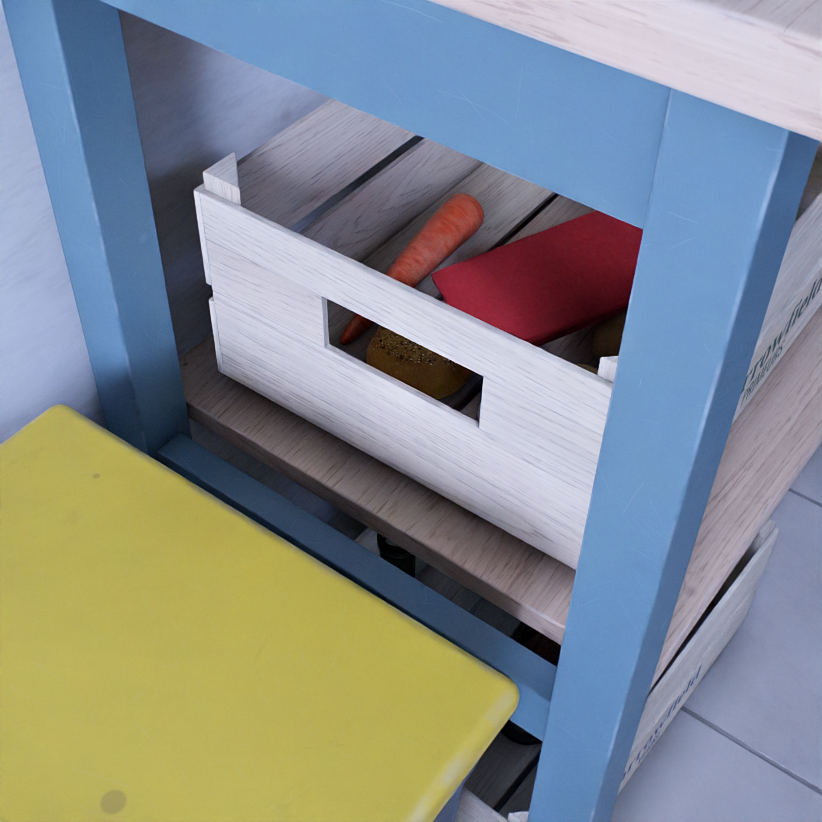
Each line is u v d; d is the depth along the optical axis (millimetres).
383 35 433
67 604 545
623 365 443
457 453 667
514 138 423
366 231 848
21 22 562
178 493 595
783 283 683
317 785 483
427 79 432
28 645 529
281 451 742
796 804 1063
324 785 483
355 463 736
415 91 440
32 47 568
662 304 414
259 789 482
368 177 927
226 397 776
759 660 1170
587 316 736
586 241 789
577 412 585
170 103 707
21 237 657
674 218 389
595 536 515
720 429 464
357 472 731
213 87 732
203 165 757
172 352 732
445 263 858
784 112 321
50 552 567
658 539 489
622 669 562
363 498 716
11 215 644
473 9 366
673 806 1059
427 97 438
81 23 558
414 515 707
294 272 660
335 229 812
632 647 546
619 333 735
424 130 448
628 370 443
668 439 451
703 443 449
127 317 682
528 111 412
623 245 778
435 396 746
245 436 752
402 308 621
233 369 763
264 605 547
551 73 396
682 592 669
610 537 509
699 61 328
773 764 1091
